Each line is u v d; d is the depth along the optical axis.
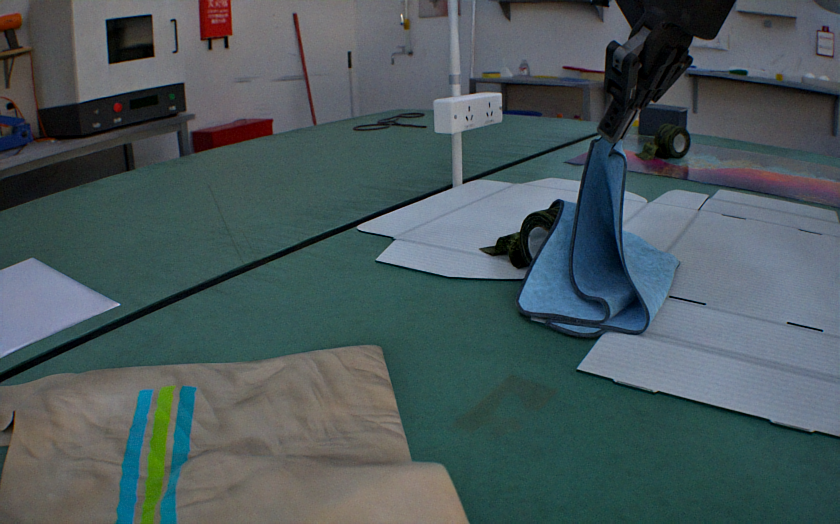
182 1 3.047
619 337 0.473
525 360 0.453
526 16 3.495
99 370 0.426
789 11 2.467
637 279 0.513
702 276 0.584
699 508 0.290
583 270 0.541
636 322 0.490
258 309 0.555
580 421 0.377
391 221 0.790
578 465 0.336
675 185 0.964
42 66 2.283
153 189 1.086
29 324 0.531
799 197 0.897
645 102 0.480
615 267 0.570
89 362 0.462
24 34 2.322
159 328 0.522
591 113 3.486
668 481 0.314
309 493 0.275
